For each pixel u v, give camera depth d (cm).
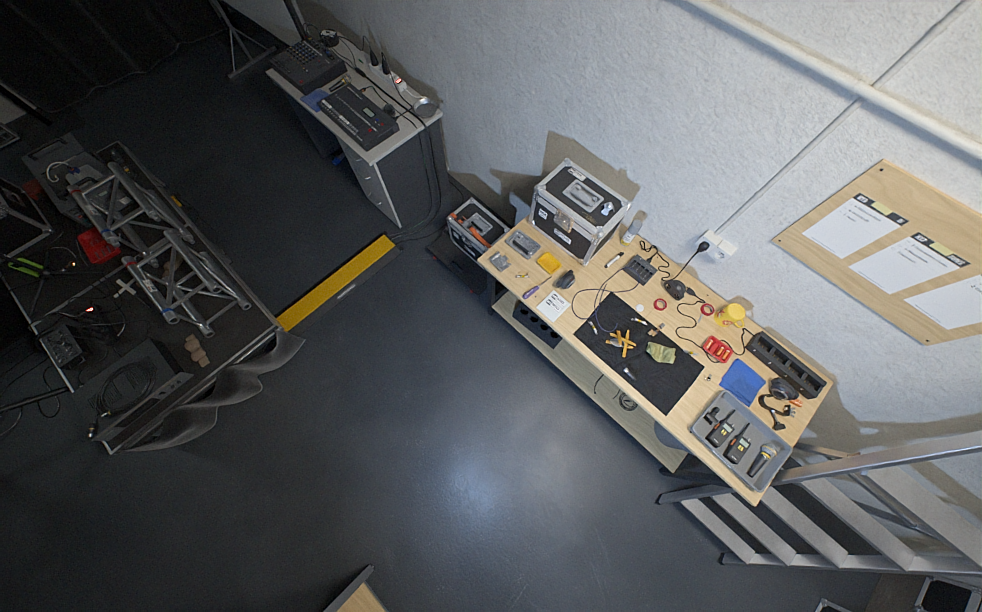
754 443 146.9
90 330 191.0
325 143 287.2
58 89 294.9
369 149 204.3
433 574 196.3
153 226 221.0
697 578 197.8
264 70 331.8
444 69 203.5
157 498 206.9
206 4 322.7
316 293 249.0
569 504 209.5
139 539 199.7
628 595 194.5
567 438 222.4
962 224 92.3
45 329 199.3
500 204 266.1
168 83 323.8
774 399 153.7
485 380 234.2
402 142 210.3
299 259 263.1
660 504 206.3
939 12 73.7
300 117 258.4
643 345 161.1
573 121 162.3
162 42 320.5
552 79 154.7
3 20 254.6
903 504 113.1
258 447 217.5
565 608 191.9
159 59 325.6
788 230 125.4
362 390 230.6
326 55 222.8
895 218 101.4
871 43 83.1
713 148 125.7
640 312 166.8
